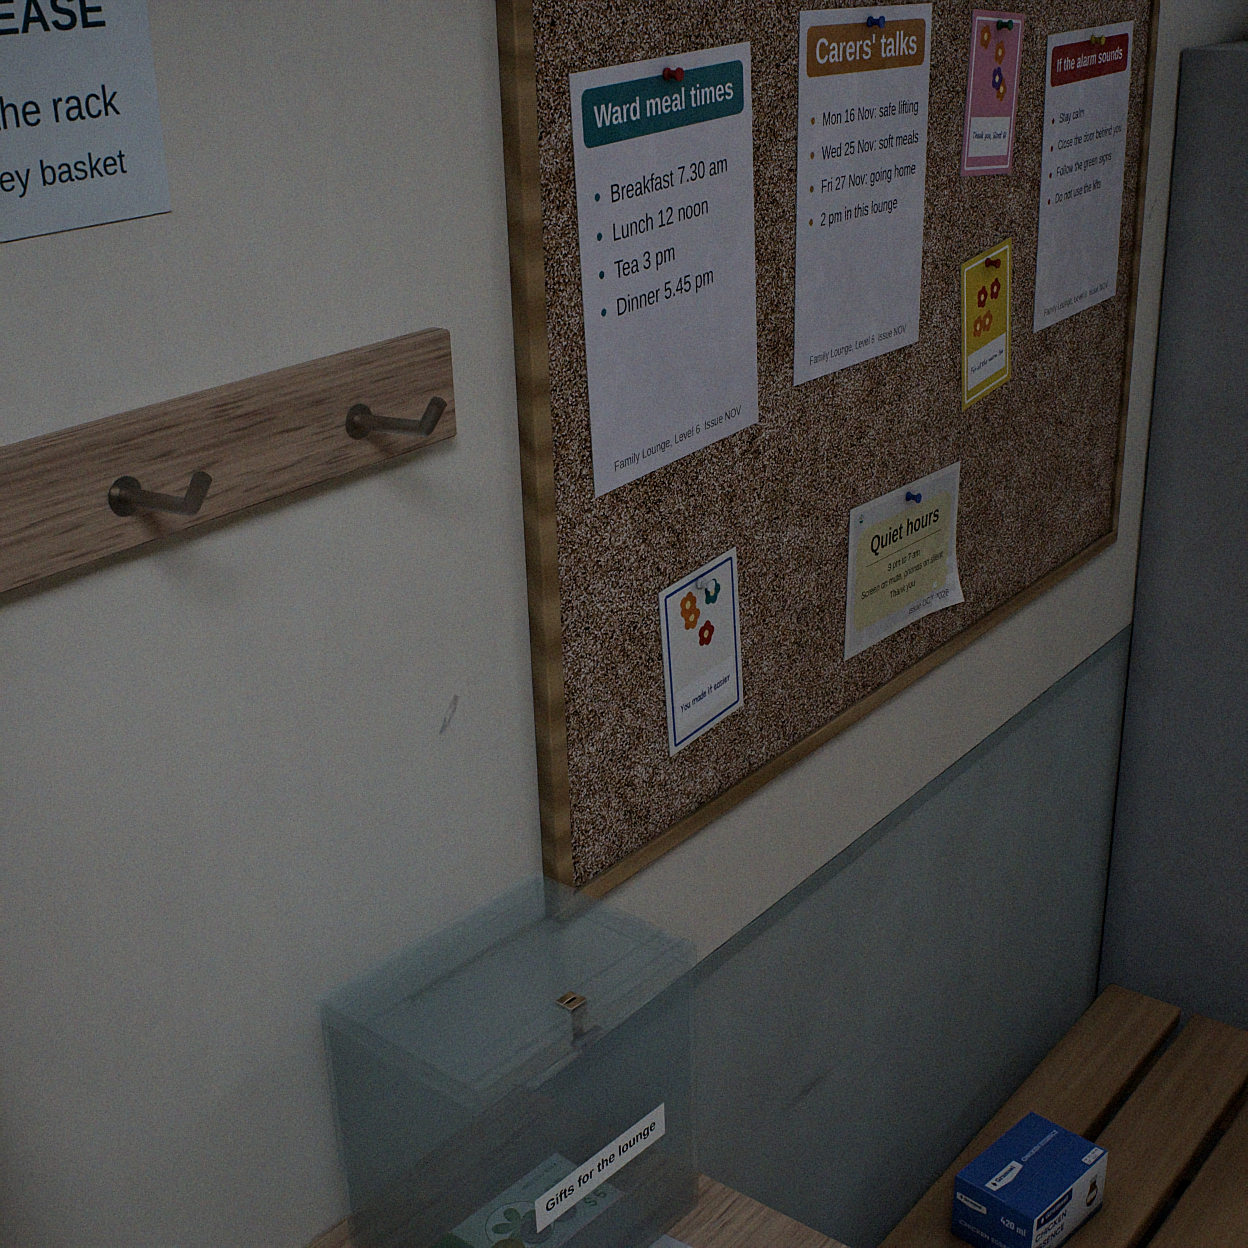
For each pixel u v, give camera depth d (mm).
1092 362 1878
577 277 1151
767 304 1341
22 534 847
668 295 1235
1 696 878
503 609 1186
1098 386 1906
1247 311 1964
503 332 1123
